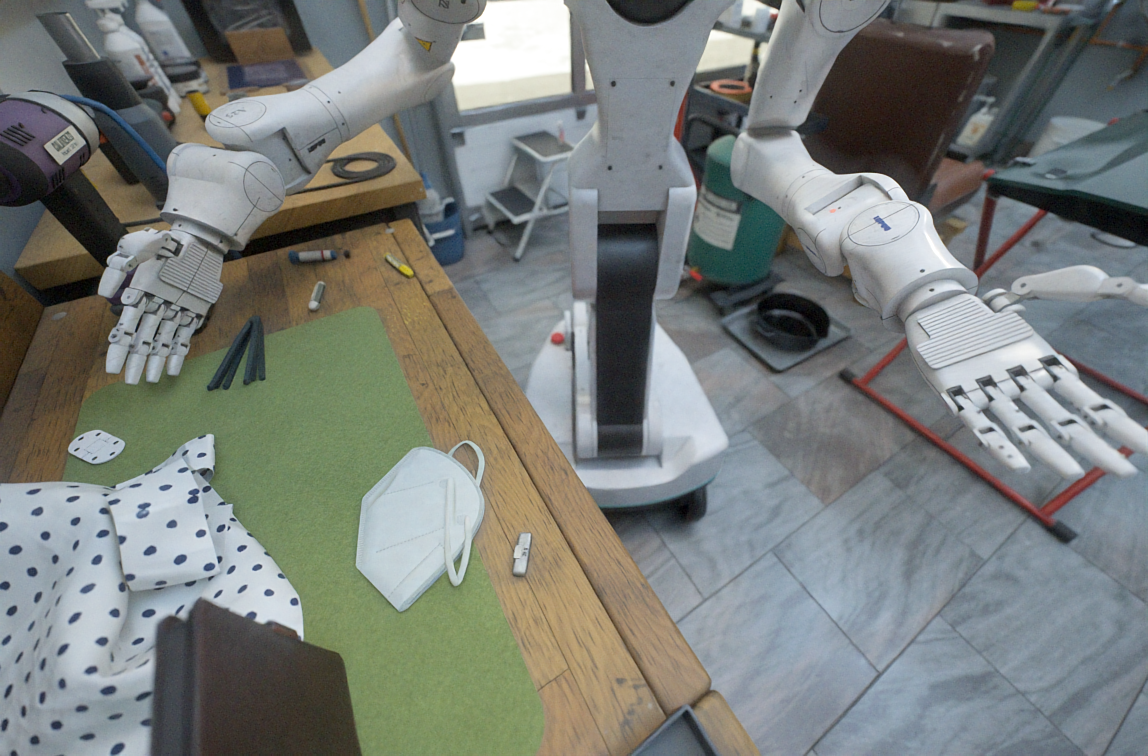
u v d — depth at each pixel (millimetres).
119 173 767
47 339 574
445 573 370
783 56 570
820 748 928
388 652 330
